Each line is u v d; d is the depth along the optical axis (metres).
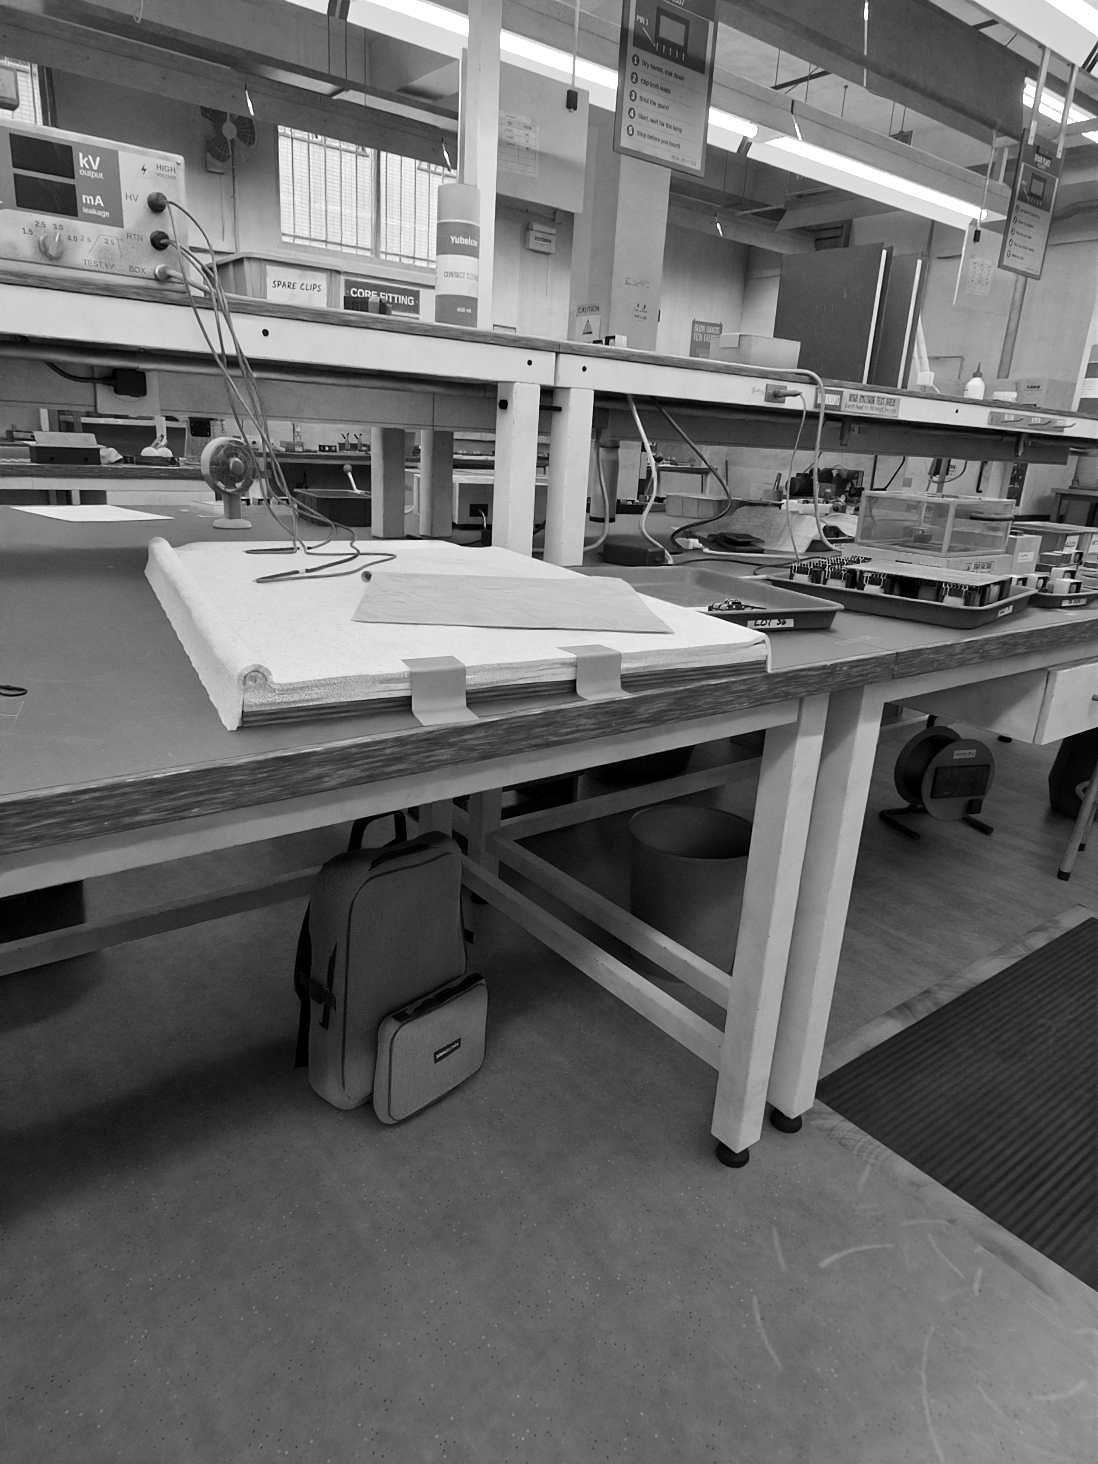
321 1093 1.334
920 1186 1.283
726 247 8.670
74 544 1.517
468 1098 1.407
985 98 4.082
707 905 1.667
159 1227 1.154
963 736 3.377
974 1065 1.545
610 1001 1.670
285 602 0.967
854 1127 1.387
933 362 7.583
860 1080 1.493
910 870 2.266
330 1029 1.293
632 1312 1.079
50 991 1.605
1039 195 2.534
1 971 1.416
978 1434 0.966
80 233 1.090
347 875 1.254
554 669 0.802
